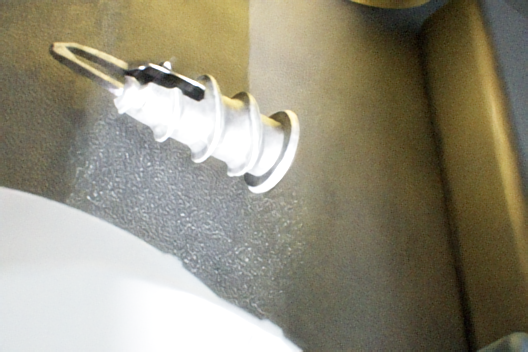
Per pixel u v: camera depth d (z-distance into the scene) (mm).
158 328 56
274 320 154
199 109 152
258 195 166
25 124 139
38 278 52
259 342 60
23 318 50
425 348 176
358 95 201
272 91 182
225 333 59
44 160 139
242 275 154
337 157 186
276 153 158
